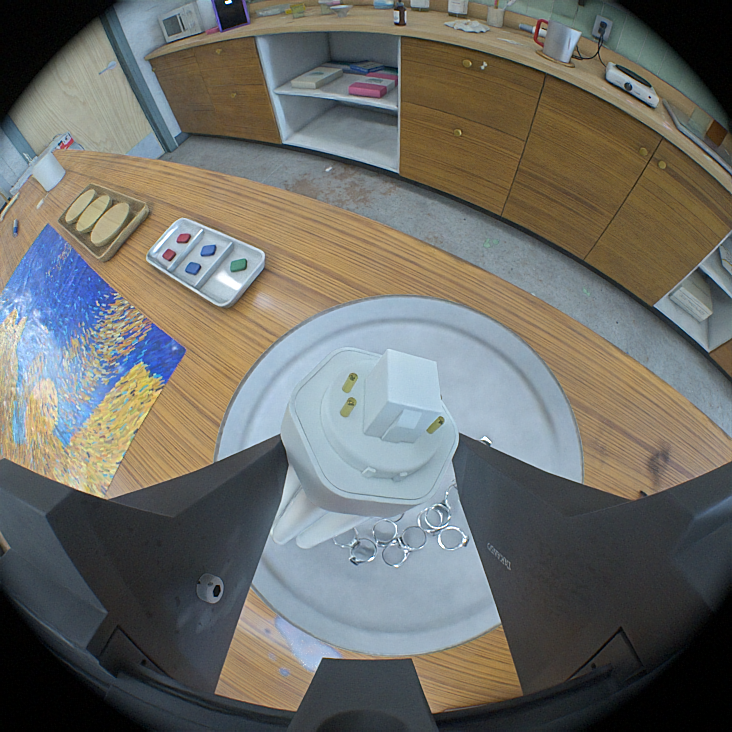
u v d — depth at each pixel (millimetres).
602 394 268
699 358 1178
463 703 168
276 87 1347
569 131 828
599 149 808
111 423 280
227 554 58
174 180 421
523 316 301
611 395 267
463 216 1526
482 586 194
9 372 315
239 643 201
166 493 52
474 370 259
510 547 58
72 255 387
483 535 72
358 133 1667
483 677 179
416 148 1308
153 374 298
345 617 187
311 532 141
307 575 206
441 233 1488
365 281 323
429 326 264
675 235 833
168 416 282
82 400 291
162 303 330
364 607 195
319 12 987
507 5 721
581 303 1324
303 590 197
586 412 263
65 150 631
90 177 488
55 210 465
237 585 60
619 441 250
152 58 1231
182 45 1074
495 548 65
